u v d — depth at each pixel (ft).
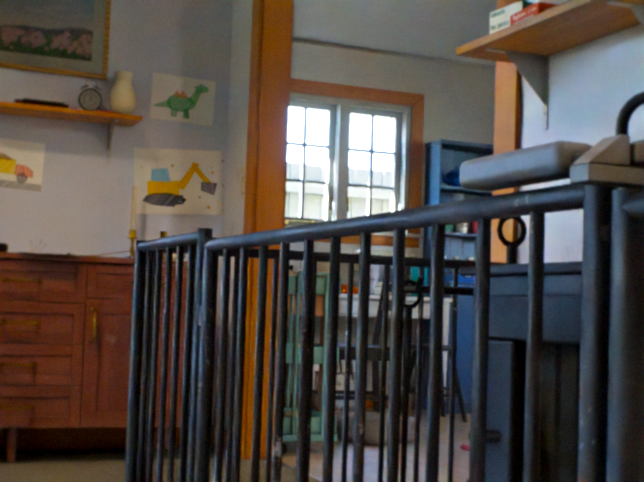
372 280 21.836
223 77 16.510
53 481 12.535
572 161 1.945
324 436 2.907
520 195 2.083
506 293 4.065
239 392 3.611
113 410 14.196
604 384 1.837
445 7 20.353
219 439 3.777
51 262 13.948
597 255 1.851
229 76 16.548
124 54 15.928
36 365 13.839
